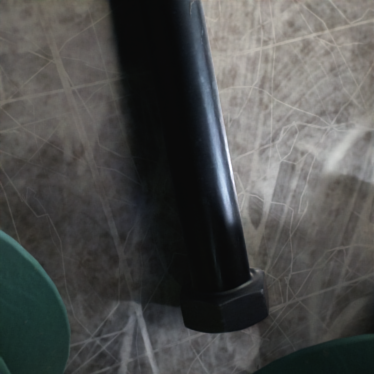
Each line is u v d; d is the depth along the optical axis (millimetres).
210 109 168
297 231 196
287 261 197
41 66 167
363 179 200
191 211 172
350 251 203
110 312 183
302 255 198
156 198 181
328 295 203
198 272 177
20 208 171
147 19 164
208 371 195
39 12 164
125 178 178
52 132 170
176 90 165
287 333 201
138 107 176
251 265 193
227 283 176
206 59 166
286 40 185
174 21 162
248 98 185
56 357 84
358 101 195
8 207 170
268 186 191
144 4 163
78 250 177
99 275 180
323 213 198
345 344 84
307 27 186
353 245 203
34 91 167
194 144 168
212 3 177
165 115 169
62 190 173
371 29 193
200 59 165
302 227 196
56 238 175
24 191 170
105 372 185
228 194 173
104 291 181
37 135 169
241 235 176
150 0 162
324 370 85
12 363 81
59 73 168
